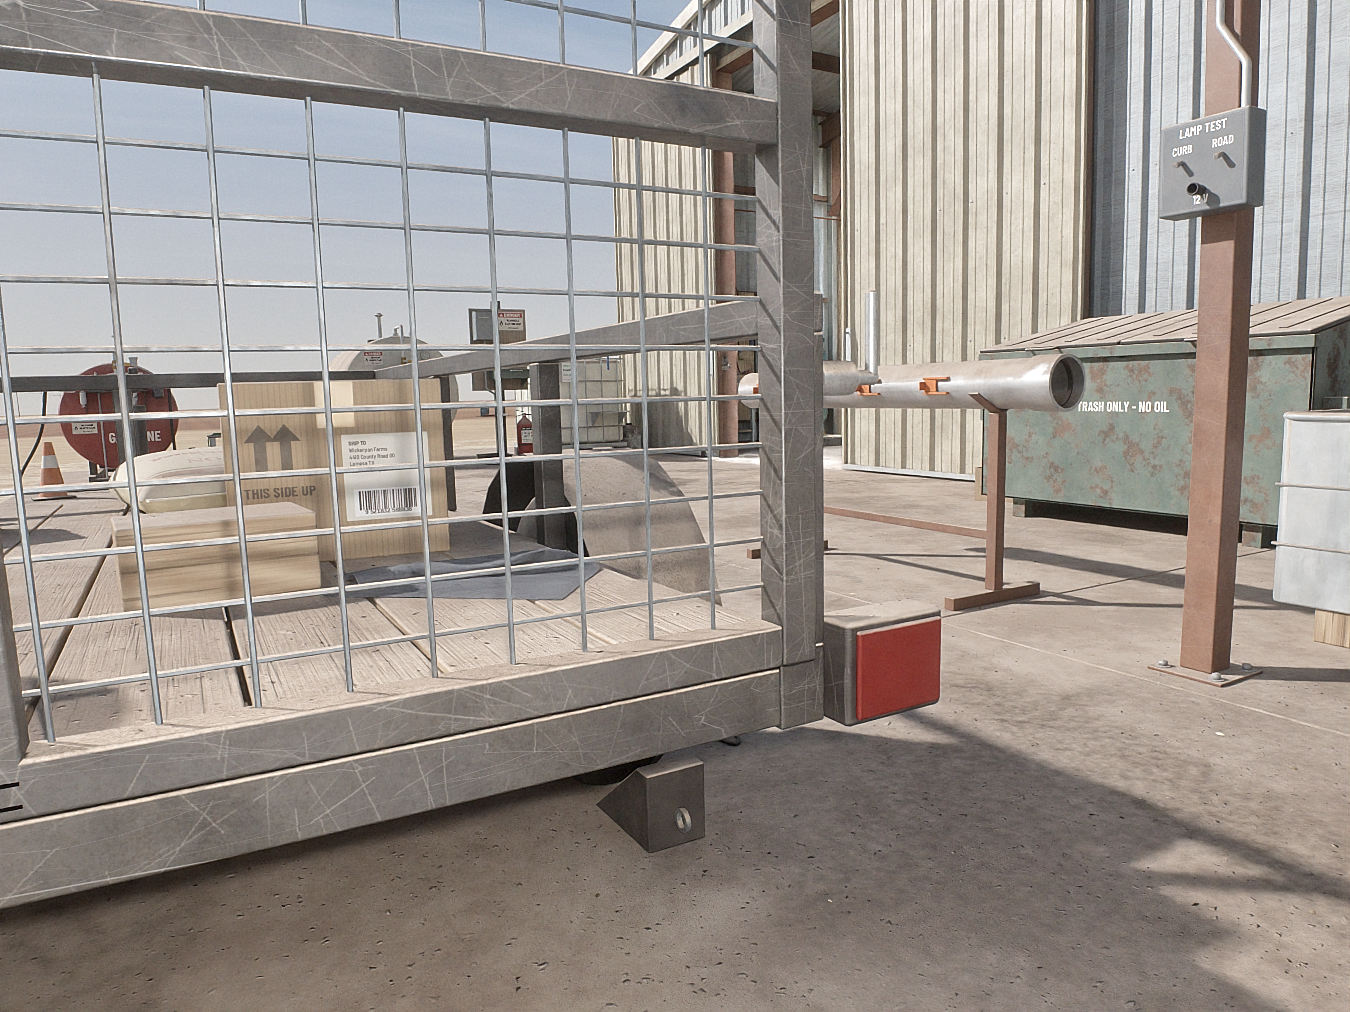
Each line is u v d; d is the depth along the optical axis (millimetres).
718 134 664
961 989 1000
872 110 6944
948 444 6626
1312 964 1011
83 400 7597
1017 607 2754
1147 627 2482
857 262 7307
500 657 726
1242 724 1751
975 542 3935
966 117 6168
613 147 10895
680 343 931
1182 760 1594
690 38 9463
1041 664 2181
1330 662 2115
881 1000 987
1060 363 2597
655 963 1066
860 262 7273
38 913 1183
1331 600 2237
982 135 6080
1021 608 2740
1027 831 1359
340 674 692
